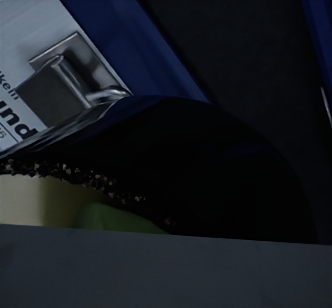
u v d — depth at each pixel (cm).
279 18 22.6
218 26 22.8
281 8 22.4
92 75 23.5
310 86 24.2
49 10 22.2
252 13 22.5
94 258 5.2
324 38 22.1
